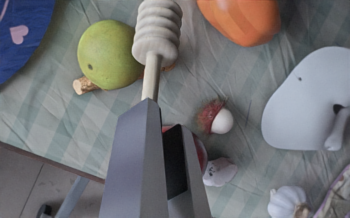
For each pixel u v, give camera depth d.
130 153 0.153
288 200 0.542
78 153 0.516
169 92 0.525
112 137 0.522
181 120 0.541
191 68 0.524
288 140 0.568
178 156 0.170
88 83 0.480
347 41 0.575
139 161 0.145
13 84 0.471
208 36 0.517
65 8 0.462
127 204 0.135
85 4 0.467
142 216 0.127
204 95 0.539
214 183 0.542
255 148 0.584
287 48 0.552
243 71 0.544
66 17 0.466
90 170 0.527
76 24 0.471
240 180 0.593
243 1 0.441
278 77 0.561
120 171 0.150
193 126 0.548
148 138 0.154
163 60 0.199
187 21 0.504
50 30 0.465
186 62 0.519
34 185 1.434
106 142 0.522
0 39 0.441
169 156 0.174
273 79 0.560
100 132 0.516
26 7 0.438
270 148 0.591
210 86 0.538
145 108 0.166
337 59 0.530
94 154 0.522
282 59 0.555
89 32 0.434
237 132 0.568
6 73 0.454
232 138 0.569
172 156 0.172
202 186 0.167
